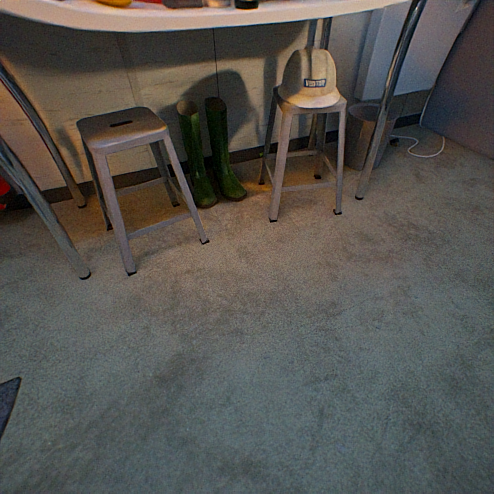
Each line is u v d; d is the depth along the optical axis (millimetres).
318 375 855
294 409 792
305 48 1067
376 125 1200
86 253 1189
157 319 981
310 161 1696
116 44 1147
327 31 1325
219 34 1254
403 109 1924
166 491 676
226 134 1369
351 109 1558
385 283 1087
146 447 731
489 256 1181
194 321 976
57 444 745
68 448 738
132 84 1241
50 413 789
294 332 949
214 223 1320
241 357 891
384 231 1283
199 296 1045
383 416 780
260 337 936
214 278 1101
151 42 1182
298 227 1302
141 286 1075
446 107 1847
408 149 1780
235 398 811
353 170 1628
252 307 1013
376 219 1339
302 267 1140
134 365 873
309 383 839
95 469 708
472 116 1735
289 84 1064
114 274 1114
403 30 993
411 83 1686
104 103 1247
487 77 1650
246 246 1219
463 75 1735
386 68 1559
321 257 1177
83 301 1029
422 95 1913
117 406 795
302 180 1561
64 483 701
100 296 1044
